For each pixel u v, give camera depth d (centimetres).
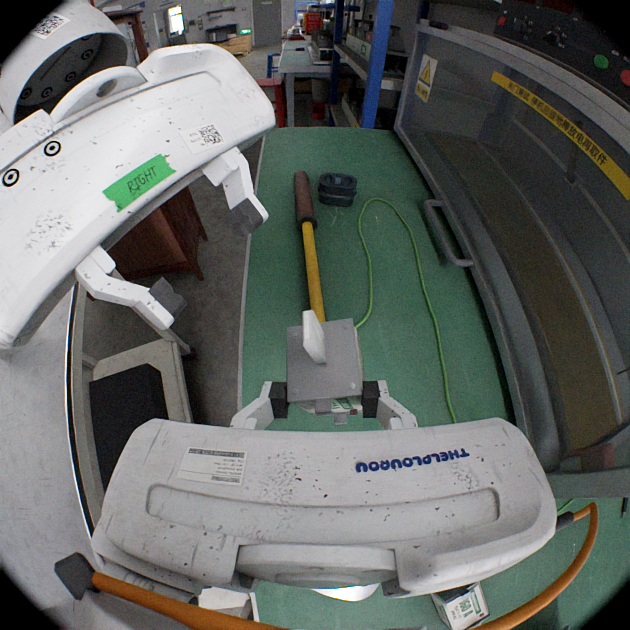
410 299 37.0
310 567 6.1
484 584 18.6
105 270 8.4
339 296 36.7
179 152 10.0
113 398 72.1
